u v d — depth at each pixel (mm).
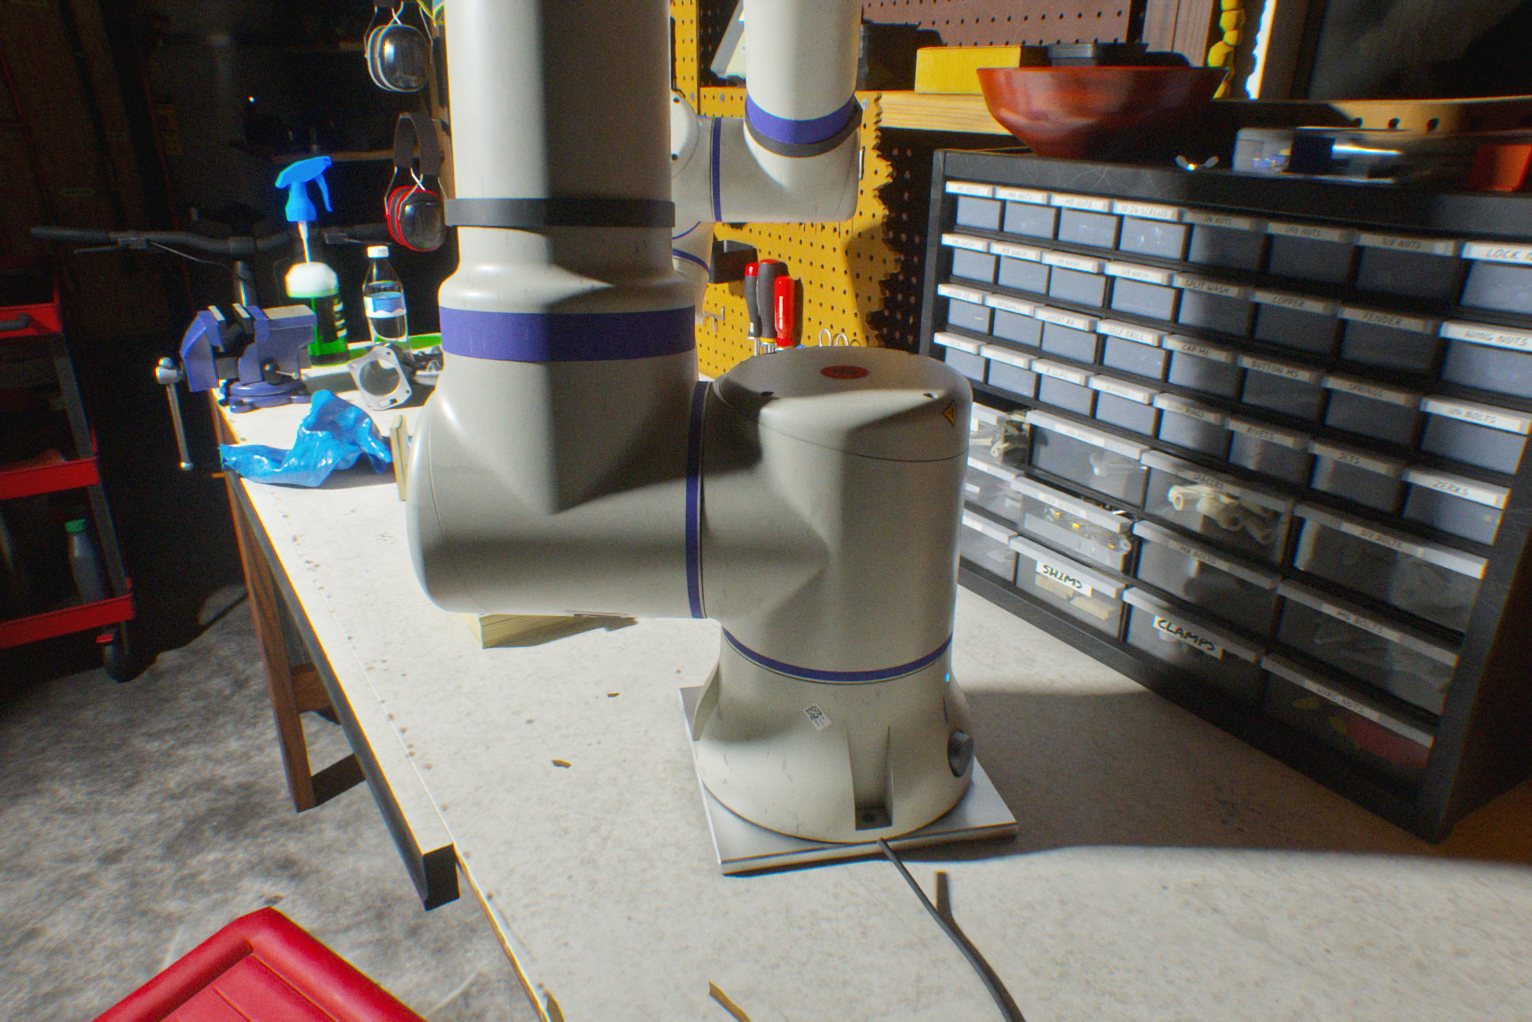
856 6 843
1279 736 751
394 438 1180
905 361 667
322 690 2048
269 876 1890
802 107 903
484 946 1740
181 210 3804
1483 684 631
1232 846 674
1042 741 778
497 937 621
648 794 720
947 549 637
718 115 1516
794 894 634
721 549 609
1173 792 724
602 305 583
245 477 1257
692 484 604
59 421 2723
